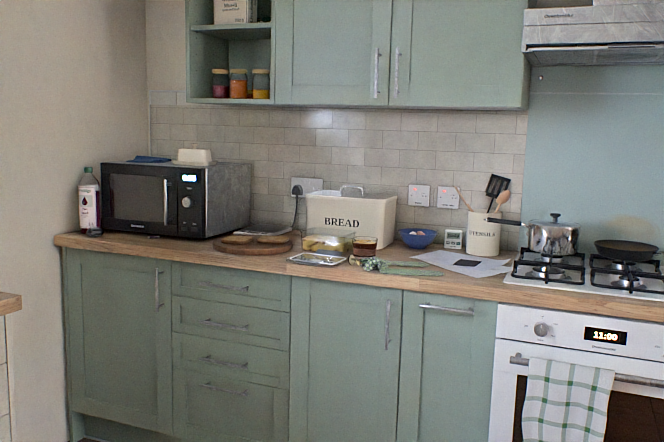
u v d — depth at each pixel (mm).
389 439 2089
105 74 2696
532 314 1815
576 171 2289
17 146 2306
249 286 2223
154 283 2381
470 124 2408
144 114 2956
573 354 1787
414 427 2049
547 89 2288
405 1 2118
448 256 2275
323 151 2653
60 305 2567
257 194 2802
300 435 2218
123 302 2451
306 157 2687
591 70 2225
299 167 2705
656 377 1713
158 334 2397
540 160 2331
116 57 2750
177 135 2919
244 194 2692
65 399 2638
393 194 2562
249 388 2273
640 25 1746
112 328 2490
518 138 2349
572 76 2251
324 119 2632
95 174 2689
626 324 1723
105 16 2668
